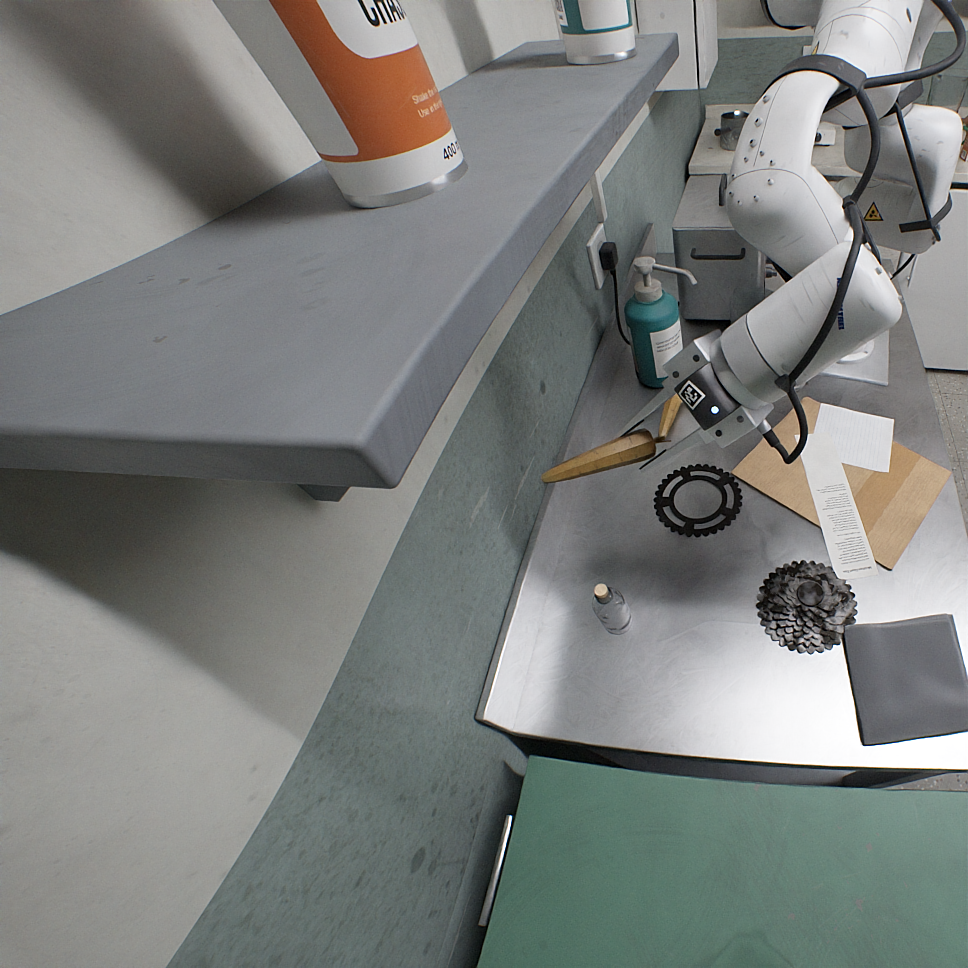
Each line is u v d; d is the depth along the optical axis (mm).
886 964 396
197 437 124
